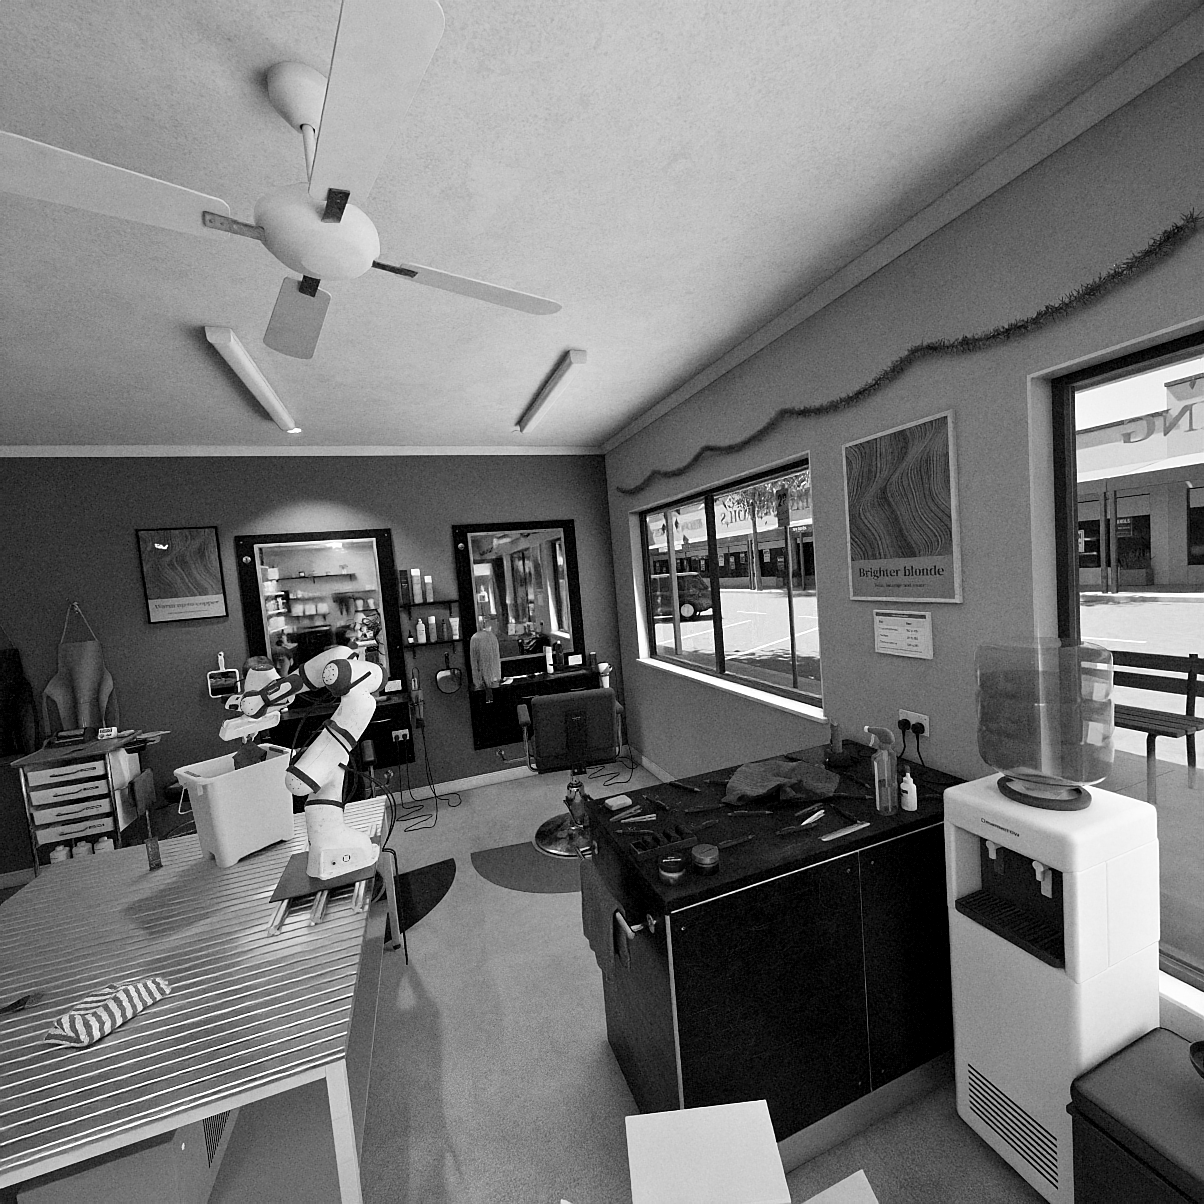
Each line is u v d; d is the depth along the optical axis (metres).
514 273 1.812
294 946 1.421
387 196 1.407
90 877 1.890
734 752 3.073
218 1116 1.347
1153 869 1.262
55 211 1.362
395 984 2.192
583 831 3.249
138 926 1.569
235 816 1.889
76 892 1.791
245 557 3.615
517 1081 1.726
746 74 1.140
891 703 2.014
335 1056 1.087
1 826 3.242
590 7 0.978
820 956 1.416
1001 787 1.374
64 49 0.974
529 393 3.013
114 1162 1.101
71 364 2.201
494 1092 1.695
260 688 1.829
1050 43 1.127
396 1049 1.883
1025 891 1.363
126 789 3.184
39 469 3.248
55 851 3.005
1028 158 1.408
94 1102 1.024
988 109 1.287
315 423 3.225
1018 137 1.385
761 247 1.781
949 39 1.099
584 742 2.997
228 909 1.617
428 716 4.080
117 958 1.433
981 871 1.468
